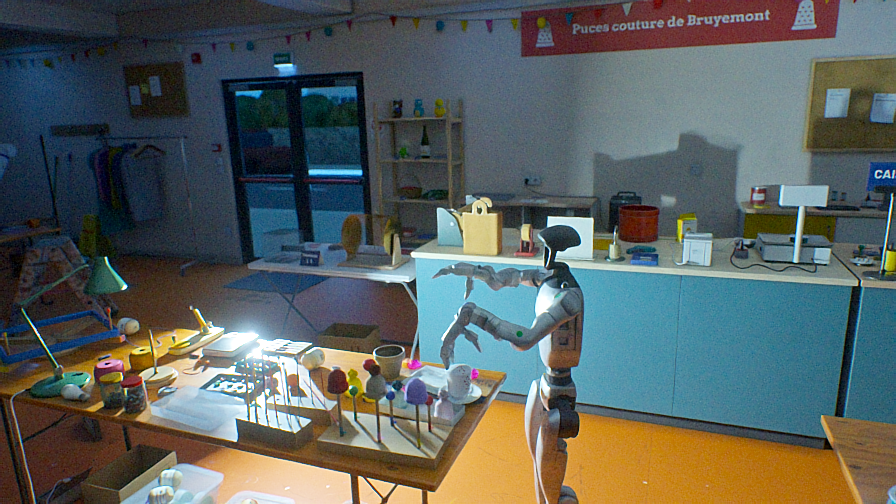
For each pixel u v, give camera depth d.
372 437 1.685
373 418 1.789
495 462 2.894
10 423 2.320
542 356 2.021
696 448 2.960
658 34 4.761
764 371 2.901
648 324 3.051
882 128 4.368
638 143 5.011
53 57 7.098
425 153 5.528
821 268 2.847
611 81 4.973
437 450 1.611
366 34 5.658
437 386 2.045
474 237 3.305
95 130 7.173
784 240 3.008
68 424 3.380
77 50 7.005
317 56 5.898
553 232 1.903
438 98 5.550
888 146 4.380
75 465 2.976
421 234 5.840
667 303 2.992
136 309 5.384
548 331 1.800
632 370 3.139
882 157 4.421
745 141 4.721
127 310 5.364
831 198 4.600
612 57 4.927
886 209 4.190
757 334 2.873
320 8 5.342
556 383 2.027
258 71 6.183
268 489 2.739
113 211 6.904
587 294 3.130
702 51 4.681
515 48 5.192
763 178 4.736
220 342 2.435
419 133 5.701
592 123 5.107
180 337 2.589
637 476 2.752
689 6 4.637
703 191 4.917
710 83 4.713
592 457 2.911
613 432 3.127
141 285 6.155
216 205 6.801
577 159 5.224
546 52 5.102
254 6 6.020
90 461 3.007
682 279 2.939
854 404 2.791
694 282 2.921
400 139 5.786
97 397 2.052
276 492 2.715
